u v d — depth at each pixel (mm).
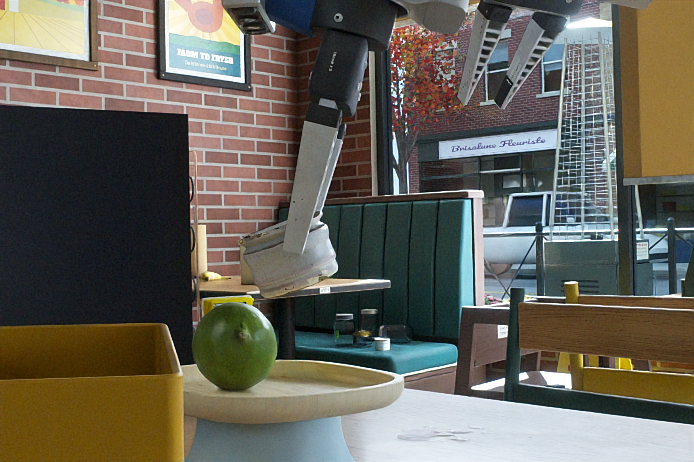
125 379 264
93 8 3624
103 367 385
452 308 3610
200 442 594
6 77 3363
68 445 260
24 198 1586
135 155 1692
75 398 260
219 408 530
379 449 713
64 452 260
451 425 796
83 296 1637
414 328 3742
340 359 3435
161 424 267
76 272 1631
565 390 1227
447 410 864
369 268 3930
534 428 774
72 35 3563
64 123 1625
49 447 259
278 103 4422
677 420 1103
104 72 3685
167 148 1725
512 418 819
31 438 257
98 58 3665
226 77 4160
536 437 740
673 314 1122
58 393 259
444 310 3638
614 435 739
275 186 4394
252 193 4281
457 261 3603
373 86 4200
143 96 3828
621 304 1368
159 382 266
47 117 1609
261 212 4322
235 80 4201
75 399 260
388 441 740
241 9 565
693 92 3058
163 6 3885
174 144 1733
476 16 735
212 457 579
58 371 380
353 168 4256
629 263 3338
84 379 261
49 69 3498
